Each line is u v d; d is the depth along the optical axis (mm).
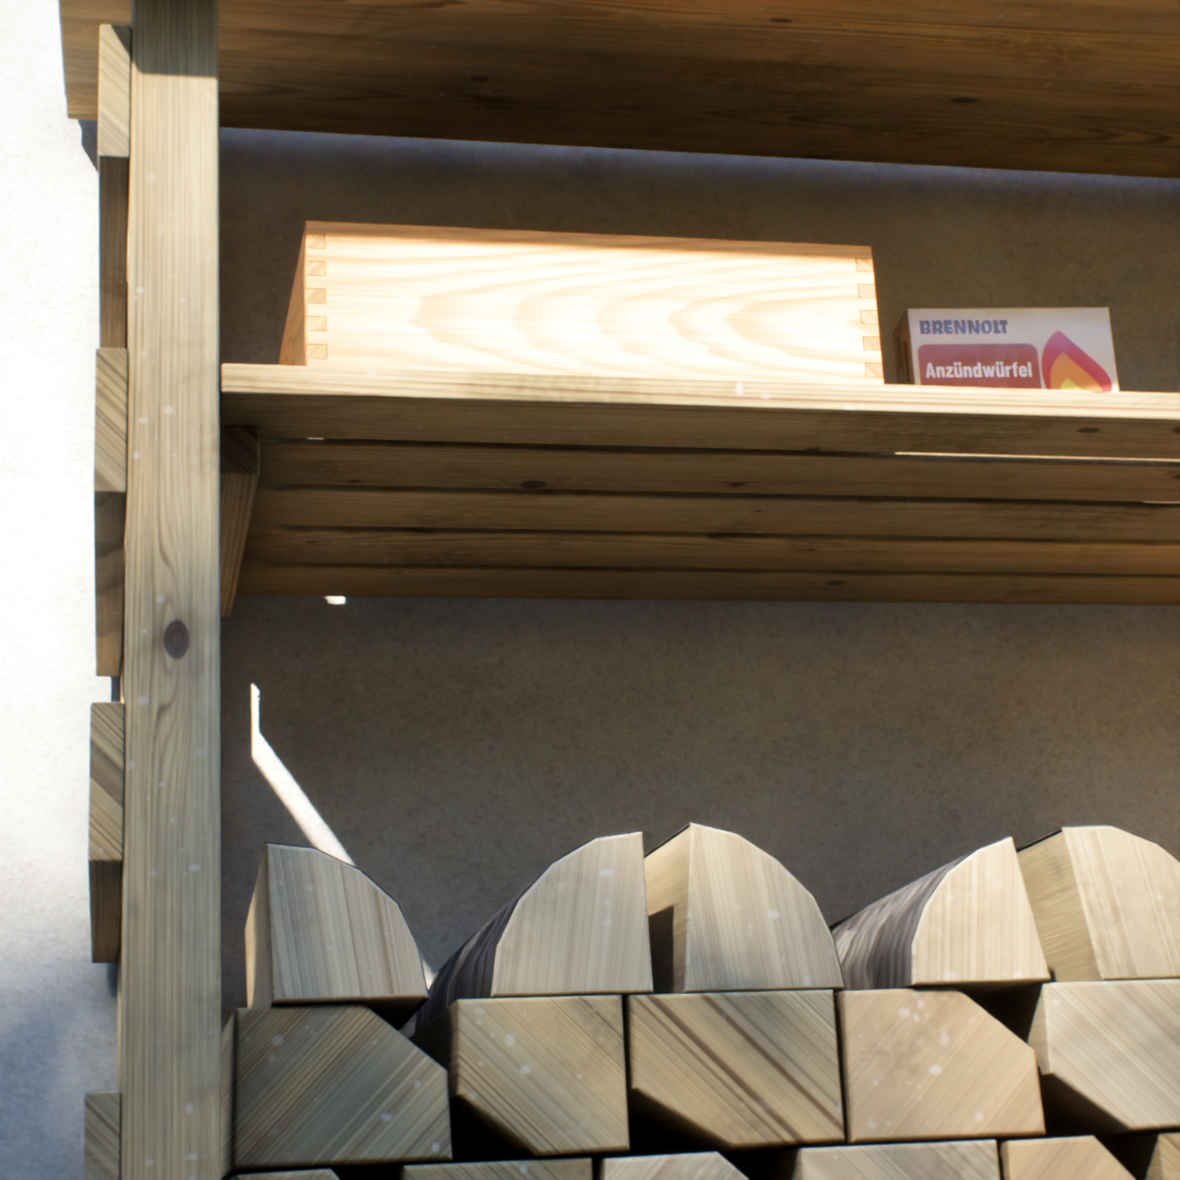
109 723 1183
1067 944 1332
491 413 1300
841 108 1683
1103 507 1530
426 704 1650
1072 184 1896
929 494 1483
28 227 1693
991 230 1866
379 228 1368
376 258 1362
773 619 1726
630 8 1448
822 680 1719
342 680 1642
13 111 1717
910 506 1505
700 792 1673
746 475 1428
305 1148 1175
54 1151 1507
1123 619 1787
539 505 1464
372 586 1620
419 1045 1355
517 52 1542
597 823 1650
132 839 1168
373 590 1630
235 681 1625
